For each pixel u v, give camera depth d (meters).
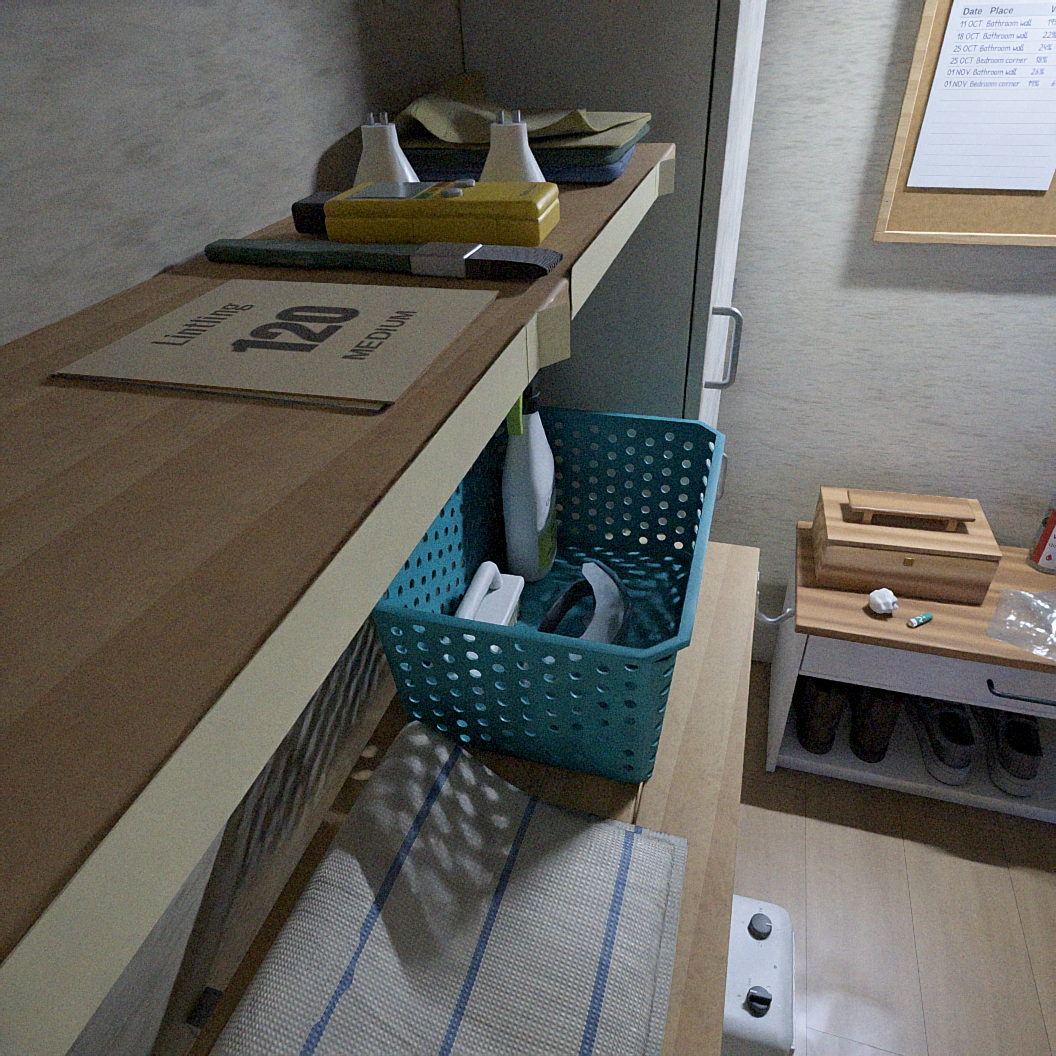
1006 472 1.484
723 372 1.537
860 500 1.439
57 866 0.117
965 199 1.234
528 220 0.386
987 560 1.353
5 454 0.232
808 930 1.379
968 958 1.326
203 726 0.137
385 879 0.492
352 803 0.616
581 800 0.608
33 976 0.107
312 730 0.615
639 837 0.567
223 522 0.195
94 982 0.119
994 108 1.153
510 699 0.589
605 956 0.485
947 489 1.540
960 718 1.600
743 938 1.153
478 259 0.349
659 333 0.820
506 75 0.718
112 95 0.353
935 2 1.100
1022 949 1.334
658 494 0.829
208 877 0.506
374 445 0.226
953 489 1.536
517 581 0.776
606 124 0.553
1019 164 1.184
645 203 0.532
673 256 0.769
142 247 0.382
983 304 1.324
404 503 0.208
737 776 0.620
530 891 0.515
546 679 0.561
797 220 1.334
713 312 0.827
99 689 0.148
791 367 1.489
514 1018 0.454
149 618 0.165
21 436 0.242
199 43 0.400
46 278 0.333
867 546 1.395
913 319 1.372
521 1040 0.446
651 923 0.510
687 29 0.655
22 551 0.189
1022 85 1.128
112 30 0.348
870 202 1.285
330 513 0.196
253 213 0.460
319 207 0.419
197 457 0.225
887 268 1.336
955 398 1.431
